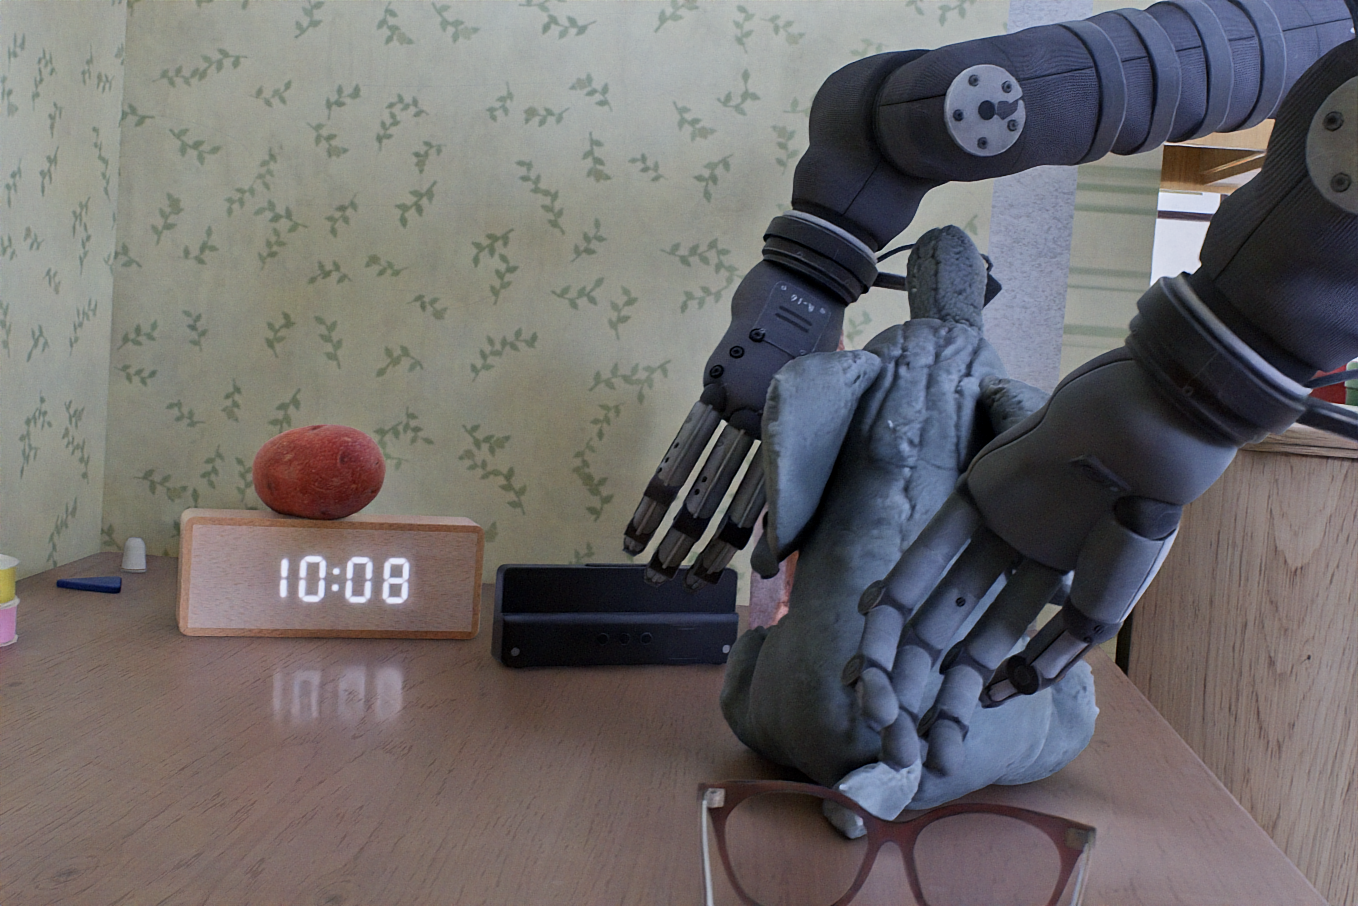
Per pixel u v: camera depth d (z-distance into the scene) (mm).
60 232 1297
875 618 680
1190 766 937
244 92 1384
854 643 796
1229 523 1360
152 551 1417
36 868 653
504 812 765
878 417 839
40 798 737
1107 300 1345
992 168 946
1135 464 622
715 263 1366
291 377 1398
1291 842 1375
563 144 1368
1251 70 978
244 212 1391
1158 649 1372
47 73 1254
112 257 1398
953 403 839
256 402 1402
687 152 1361
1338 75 570
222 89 1385
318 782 790
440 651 1090
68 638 1050
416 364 1390
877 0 1342
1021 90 929
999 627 692
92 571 1279
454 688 993
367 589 1111
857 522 824
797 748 818
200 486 1410
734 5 1350
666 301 1371
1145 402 607
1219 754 1374
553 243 1374
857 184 979
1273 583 1361
